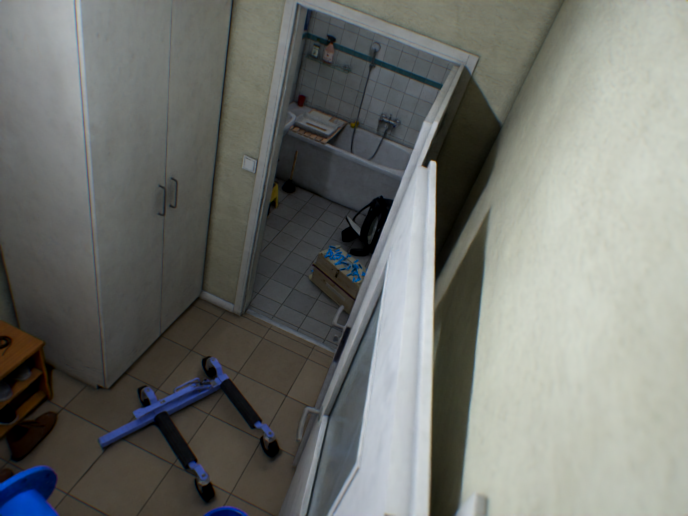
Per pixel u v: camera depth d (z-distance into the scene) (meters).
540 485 0.355
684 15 0.477
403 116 4.756
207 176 2.633
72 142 1.695
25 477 1.138
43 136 1.725
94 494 2.201
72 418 2.441
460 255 1.527
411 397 0.585
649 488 0.241
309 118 4.750
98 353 2.392
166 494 2.285
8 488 1.108
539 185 0.811
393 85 4.626
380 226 4.099
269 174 2.621
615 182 0.470
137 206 2.113
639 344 0.306
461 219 2.085
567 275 0.491
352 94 4.803
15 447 2.152
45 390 2.429
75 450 2.326
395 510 0.472
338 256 3.618
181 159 2.301
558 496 0.323
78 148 1.701
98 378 2.526
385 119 4.753
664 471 0.236
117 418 2.504
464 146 2.182
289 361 3.094
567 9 1.526
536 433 0.401
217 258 3.070
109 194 1.894
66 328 2.366
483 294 0.884
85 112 1.607
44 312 2.353
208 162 2.576
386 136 4.922
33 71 1.583
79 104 1.594
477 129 2.124
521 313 0.594
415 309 0.715
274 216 4.294
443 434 0.721
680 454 0.230
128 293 2.349
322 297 3.645
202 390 2.668
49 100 1.627
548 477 0.348
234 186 2.722
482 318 0.803
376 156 4.985
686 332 0.265
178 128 2.165
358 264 3.595
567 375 0.391
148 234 2.299
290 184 4.639
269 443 2.533
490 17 1.879
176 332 3.030
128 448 2.402
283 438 2.671
